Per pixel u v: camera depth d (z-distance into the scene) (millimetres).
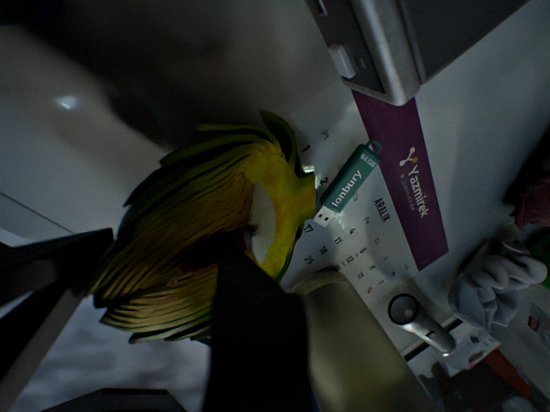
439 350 344
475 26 106
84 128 133
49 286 93
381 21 93
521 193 261
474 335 905
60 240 94
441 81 188
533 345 788
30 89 120
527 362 951
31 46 113
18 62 114
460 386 1935
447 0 98
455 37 106
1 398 75
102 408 402
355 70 122
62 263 90
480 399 1843
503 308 306
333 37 119
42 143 131
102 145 140
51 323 89
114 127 137
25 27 110
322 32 125
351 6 93
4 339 81
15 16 81
